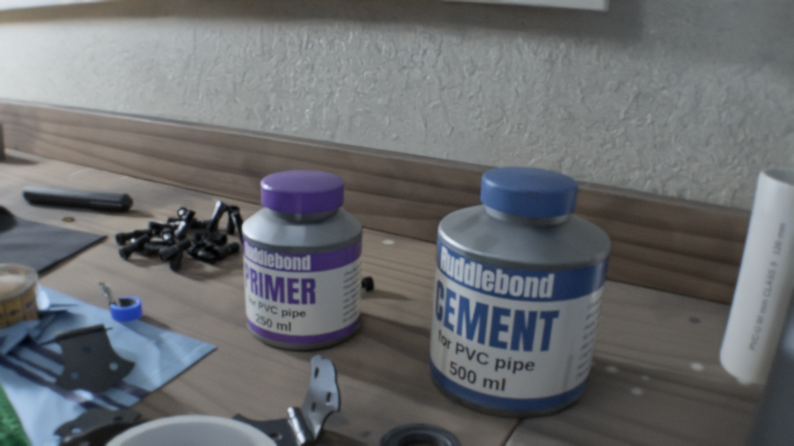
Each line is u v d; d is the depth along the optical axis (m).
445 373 0.337
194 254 0.504
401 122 0.571
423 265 0.514
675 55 0.449
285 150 0.611
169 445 0.204
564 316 0.306
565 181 0.323
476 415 0.325
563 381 0.319
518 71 0.510
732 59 0.429
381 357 0.379
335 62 0.587
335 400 0.283
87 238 0.531
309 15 0.588
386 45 0.559
